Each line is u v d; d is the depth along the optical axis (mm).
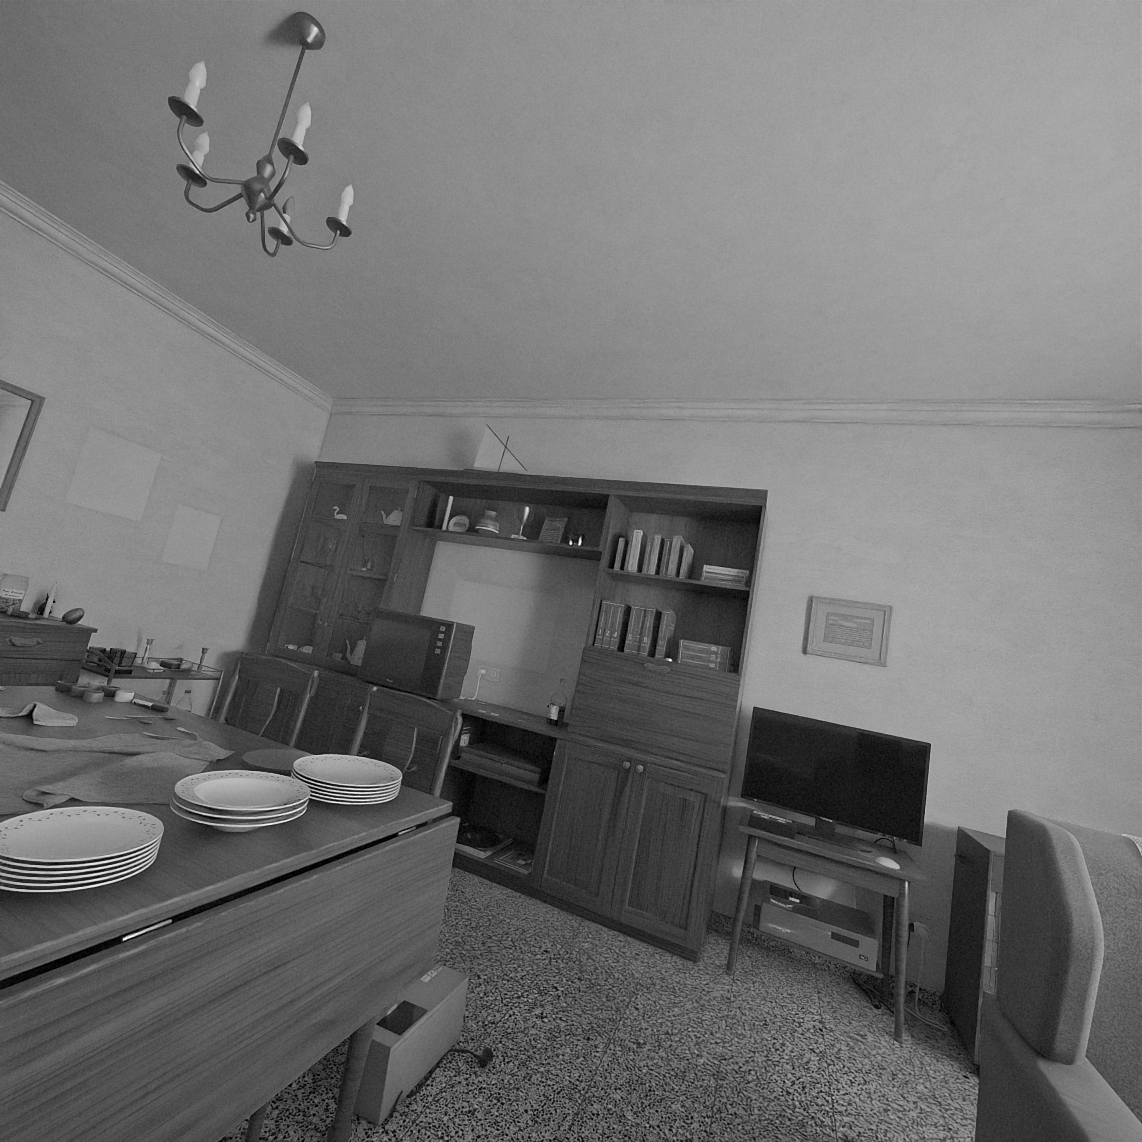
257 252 2574
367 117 1755
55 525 2812
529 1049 1621
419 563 3545
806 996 2197
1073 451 2520
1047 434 2571
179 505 3361
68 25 1641
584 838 2497
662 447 3253
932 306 2089
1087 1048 1051
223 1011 787
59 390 2760
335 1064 1435
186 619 3485
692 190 1790
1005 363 2330
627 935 2402
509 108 1633
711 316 2398
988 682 2455
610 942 2319
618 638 2870
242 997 814
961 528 2616
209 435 3476
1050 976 981
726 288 2208
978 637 2503
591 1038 1718
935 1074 1869
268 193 1424
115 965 648
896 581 2668
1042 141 1439
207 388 3428
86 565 2957
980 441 2664
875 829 2309
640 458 3289
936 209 1689
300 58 1496
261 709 1987
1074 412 2511
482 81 1568
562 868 2505
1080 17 1179
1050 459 2546
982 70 1309
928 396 2677
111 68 1757
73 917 658
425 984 1560
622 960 2199
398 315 2879
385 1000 1136
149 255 2772
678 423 3248
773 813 2650
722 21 1313
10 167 2318
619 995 1966
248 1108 842
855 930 2159
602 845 2467
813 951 2175
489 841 2869
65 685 1693
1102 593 2376
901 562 2677
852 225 1804
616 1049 1691
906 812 2283
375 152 1883
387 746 1757
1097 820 2230
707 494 2755
